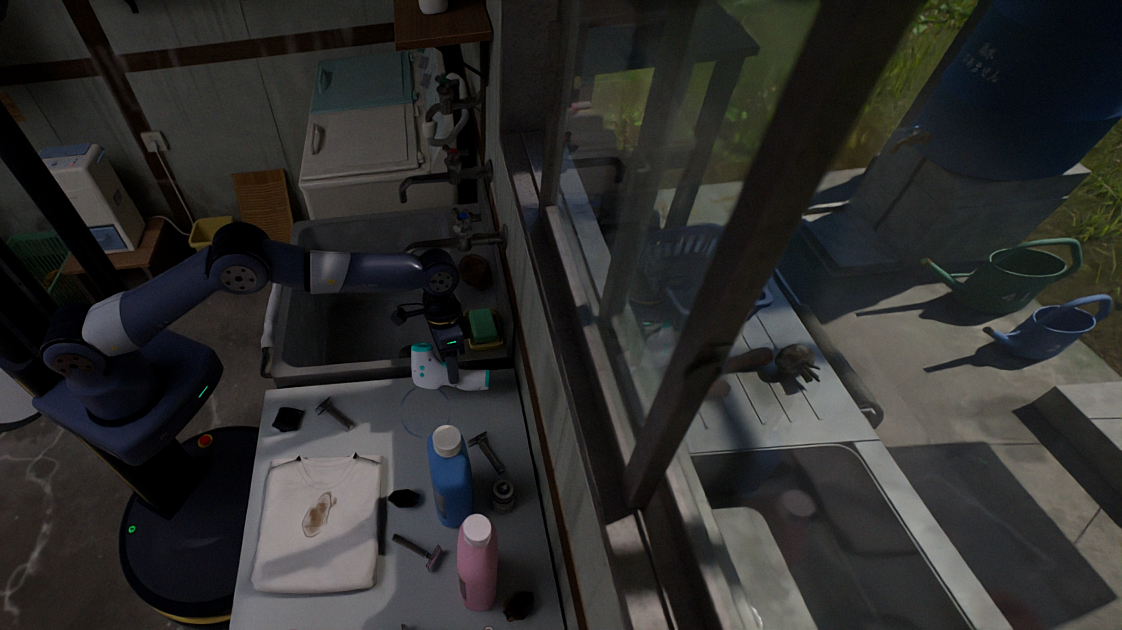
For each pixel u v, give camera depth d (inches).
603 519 25.00
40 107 89.85
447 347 41.13
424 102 73.28
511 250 45.24
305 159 67.25
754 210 13.14
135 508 67.40
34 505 80.29
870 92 10.66
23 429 89.08
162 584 61.30
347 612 37.43
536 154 43.26
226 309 101.89
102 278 45.57
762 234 13.19
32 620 70.17
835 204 101.42
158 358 48.47
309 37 83.19
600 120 24.94
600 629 27.09
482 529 30.53
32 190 39.03
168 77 86.93
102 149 88.93
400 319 42.21
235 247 35.06
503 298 47.88
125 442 43.32
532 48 40.51
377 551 39.13
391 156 65.57
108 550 74.92
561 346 31.30
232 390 90.01
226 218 104.14
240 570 39.90
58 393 47.05
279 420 47.18
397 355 66.48
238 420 86.21
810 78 10.95
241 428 73.27
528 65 41.42
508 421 45.51
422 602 37.39
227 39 83.05
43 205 39.99
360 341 68.41
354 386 49.20
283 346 52.81
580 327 30.36
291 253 37.01
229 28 81.92
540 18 39.00
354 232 64.91
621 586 23.18
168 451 62.79
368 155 66.18
